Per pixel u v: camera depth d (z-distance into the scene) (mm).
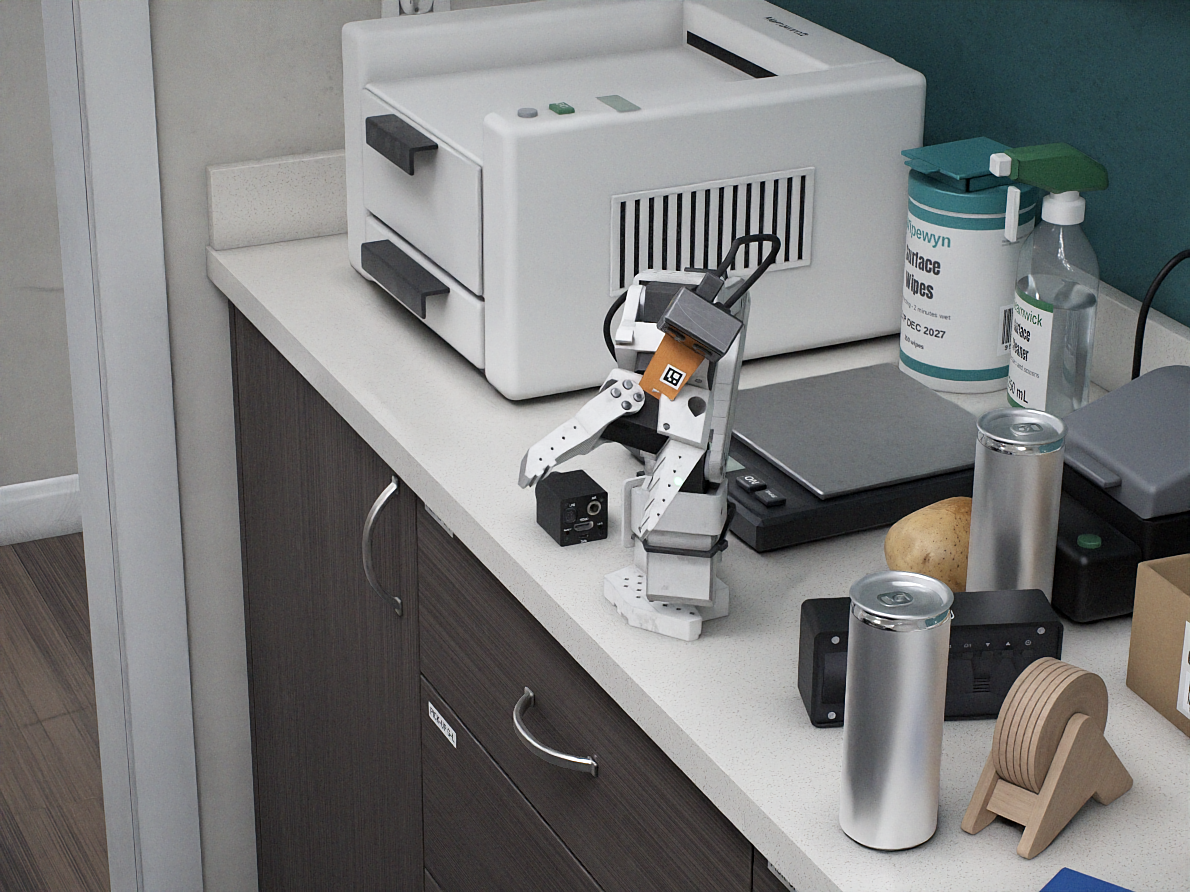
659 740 1699
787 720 1673
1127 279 2172
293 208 2510
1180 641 1649
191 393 2560
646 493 1729
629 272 2134
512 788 2028
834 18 2544
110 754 2756
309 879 2613
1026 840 1523
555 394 2172
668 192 2122
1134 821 1565
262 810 2738
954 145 2172
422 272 2237
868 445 1985
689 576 1749
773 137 2150
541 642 1920
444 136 2175
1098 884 1481
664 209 2129
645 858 1806
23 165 3776
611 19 2402
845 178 2197
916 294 2169
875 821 1521
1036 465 1699
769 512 1890
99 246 2456
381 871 2383
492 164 2077
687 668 1736
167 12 2408
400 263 2257
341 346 2268
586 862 1909
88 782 3336
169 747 2684
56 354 3905
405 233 2274
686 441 1559
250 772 2750
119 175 2434
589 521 1906
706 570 1744
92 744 3424
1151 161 2116
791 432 2007
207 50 2438
